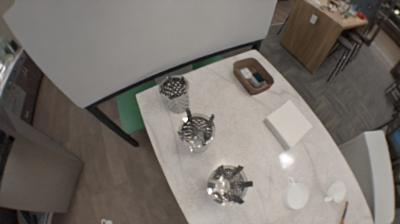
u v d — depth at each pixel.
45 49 0.357
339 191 0.416
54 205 0.810
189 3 0.559
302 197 0.446
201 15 0.637
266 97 0.689
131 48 0.604
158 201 1.165
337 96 1.742
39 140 0.819
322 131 0.591
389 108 1.616
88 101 0.684
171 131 0.607
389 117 1.511
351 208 0.379
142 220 1.061
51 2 0.257
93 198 1.115
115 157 1.359
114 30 0.495
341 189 0.410
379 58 2.559
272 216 0.428
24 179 0.539
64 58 0.442
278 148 0.563
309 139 0.575
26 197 0.515
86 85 0.608
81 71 0.538
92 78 0.601
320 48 1.607
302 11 1.571
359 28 1.917
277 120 0.576
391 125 1.029
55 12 0.293
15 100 1.100
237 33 0.836
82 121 1.560
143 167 1.323
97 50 0.516
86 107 0.723
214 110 0.655
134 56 0.646
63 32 0.367
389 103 1.680
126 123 1.303
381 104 1.667
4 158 0.384
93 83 0.625
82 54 0.486
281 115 0.587
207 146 0.513
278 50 2.194
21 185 0.496
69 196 1.033
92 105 0.740
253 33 0.894
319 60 1.708
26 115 1.339
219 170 0.376
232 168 0.409
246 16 0.751
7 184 0.362
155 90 0.712
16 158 0.495
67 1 0.296
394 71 2.069
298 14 1.658
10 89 1.036
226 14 0.689
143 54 0.664
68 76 0.511
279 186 0.485
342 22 1.225
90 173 1.248
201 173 0.522
